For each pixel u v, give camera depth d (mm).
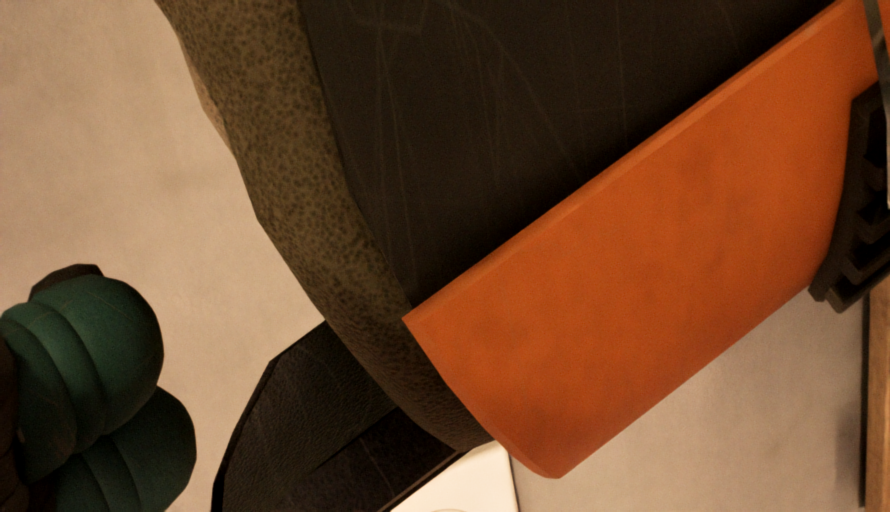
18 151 400
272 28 155
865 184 179
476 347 164
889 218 181
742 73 165
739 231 176
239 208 435
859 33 169
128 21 393
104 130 407
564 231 162
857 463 607
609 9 160
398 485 200
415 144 157
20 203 408
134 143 412
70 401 103
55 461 104
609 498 559
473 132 159
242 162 163
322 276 167
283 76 156
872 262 189
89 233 421
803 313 549
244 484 230
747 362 550
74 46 391
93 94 400
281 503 205
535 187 164
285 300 458
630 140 167
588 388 179
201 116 416
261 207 165
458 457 213
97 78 398
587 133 165
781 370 560
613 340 175
